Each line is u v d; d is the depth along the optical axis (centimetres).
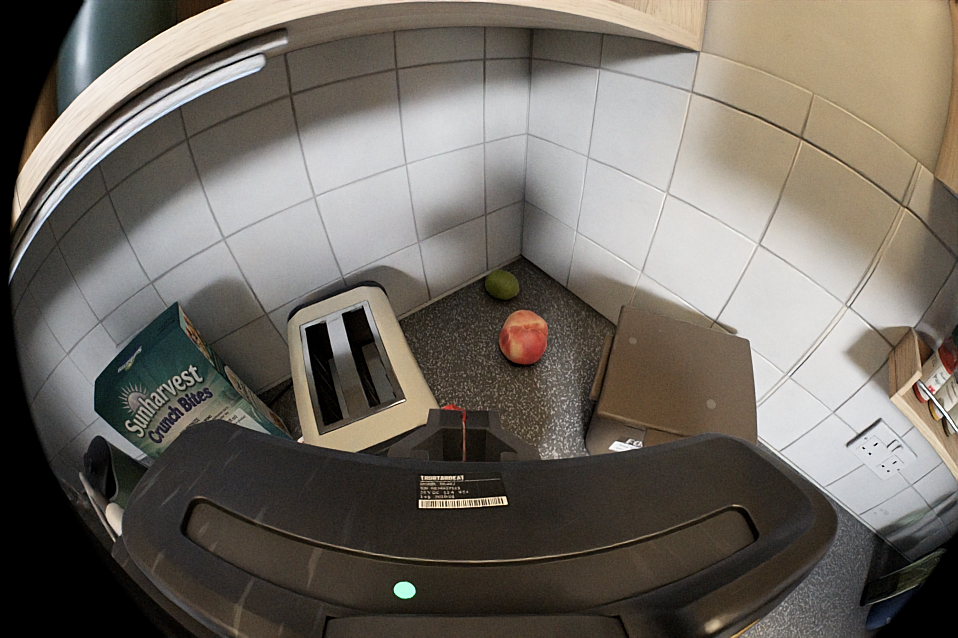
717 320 43.5
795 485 5.1
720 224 37.8
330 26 13.6
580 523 6.0
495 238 70.0
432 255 60.4
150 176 18.9
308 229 40.5
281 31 8.7
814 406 31.8
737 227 35.9
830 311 27.8
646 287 52.8
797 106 23.2
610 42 37.6
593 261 60.6
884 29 8.9
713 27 26.4
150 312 24.1
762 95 26.0
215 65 7.3
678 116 36.0
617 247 54.5
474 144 53.3
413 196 50.7
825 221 25.5
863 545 15.6
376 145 41.6
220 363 28.3
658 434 28.3
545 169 60.2
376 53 33.7
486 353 57.1
